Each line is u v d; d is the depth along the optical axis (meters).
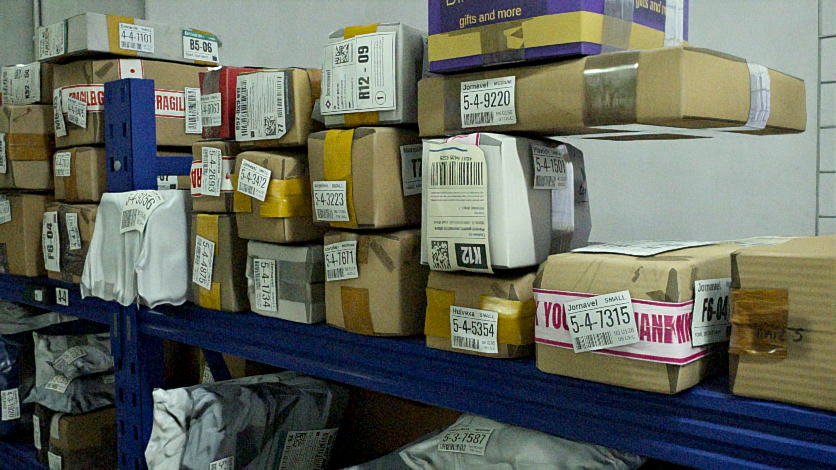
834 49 1.456
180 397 1.072
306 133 0.857
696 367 0.573
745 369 0.548
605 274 0.586
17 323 1.608
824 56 1.469
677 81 0.561
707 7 1.616
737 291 0.547
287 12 2.559
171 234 1.003
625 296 0.571
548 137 0.775
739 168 1.590
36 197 1.365
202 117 0.984
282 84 0.853
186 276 1.017
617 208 1.783
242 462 1.097
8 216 1.376
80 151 1.243
